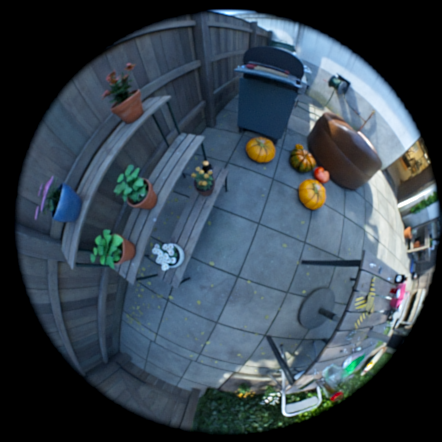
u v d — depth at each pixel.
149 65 0.304
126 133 0.358
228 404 0.459
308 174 1.290
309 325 0.909
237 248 1.140
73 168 0.298
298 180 1.272
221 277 1.090
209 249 1.140
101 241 0.378
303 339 0.918
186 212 0.869
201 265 1.113
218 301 1.045
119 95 0.224
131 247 0.501
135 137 0.645
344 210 1.208
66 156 0.240
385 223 1.153
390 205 1.221
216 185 0.906
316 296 0.975
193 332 0.972
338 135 0.828
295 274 1.081
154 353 0.878
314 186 1.084
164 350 0.901
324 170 1.258
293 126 1.467
